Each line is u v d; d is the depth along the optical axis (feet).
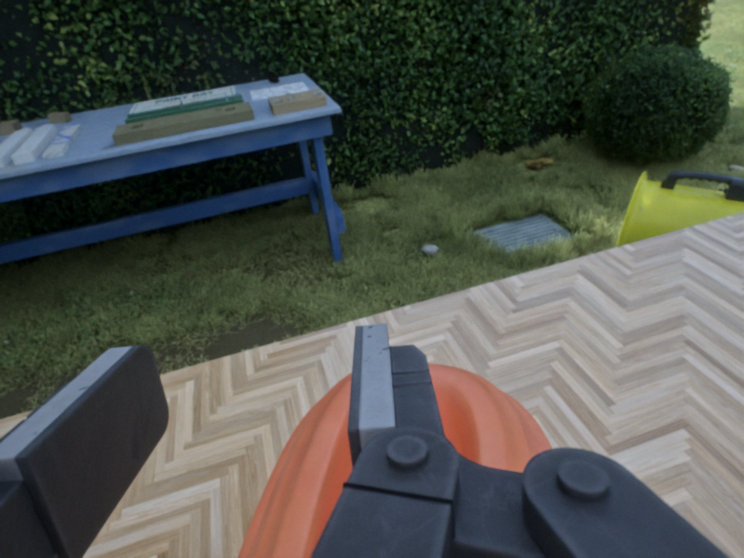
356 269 6.829
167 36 6.990
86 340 6.182
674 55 7.830
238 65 7.497
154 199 8.121
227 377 2.176
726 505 1.479
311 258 7.313
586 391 1.896
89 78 6.982
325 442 1.172
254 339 5.967
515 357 2.088
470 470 0.191
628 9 9.013
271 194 8.027
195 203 7.708
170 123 5.412
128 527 1.629
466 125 9.335
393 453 0.174
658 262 2.546
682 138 7.679
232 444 1.867
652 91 7.648
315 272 7.081
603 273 2.518
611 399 1.851
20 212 7.491
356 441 0.205
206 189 8.441
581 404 1.847
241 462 1.794
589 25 8.950
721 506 1.478
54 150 5.258
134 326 6.236
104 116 6.587
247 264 7.439
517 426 1.231
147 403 0.315
